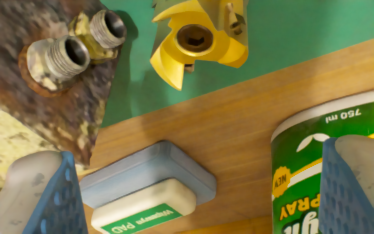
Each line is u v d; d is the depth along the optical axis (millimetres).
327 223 111
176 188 345
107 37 228
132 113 332
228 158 368
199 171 366
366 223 84
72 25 232
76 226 111
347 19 259
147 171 351
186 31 219
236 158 367
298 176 286
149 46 285
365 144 102
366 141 103
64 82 204
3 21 203
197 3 203
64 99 215
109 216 373
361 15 256
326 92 306
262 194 401
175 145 362
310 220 263
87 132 220
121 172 364
